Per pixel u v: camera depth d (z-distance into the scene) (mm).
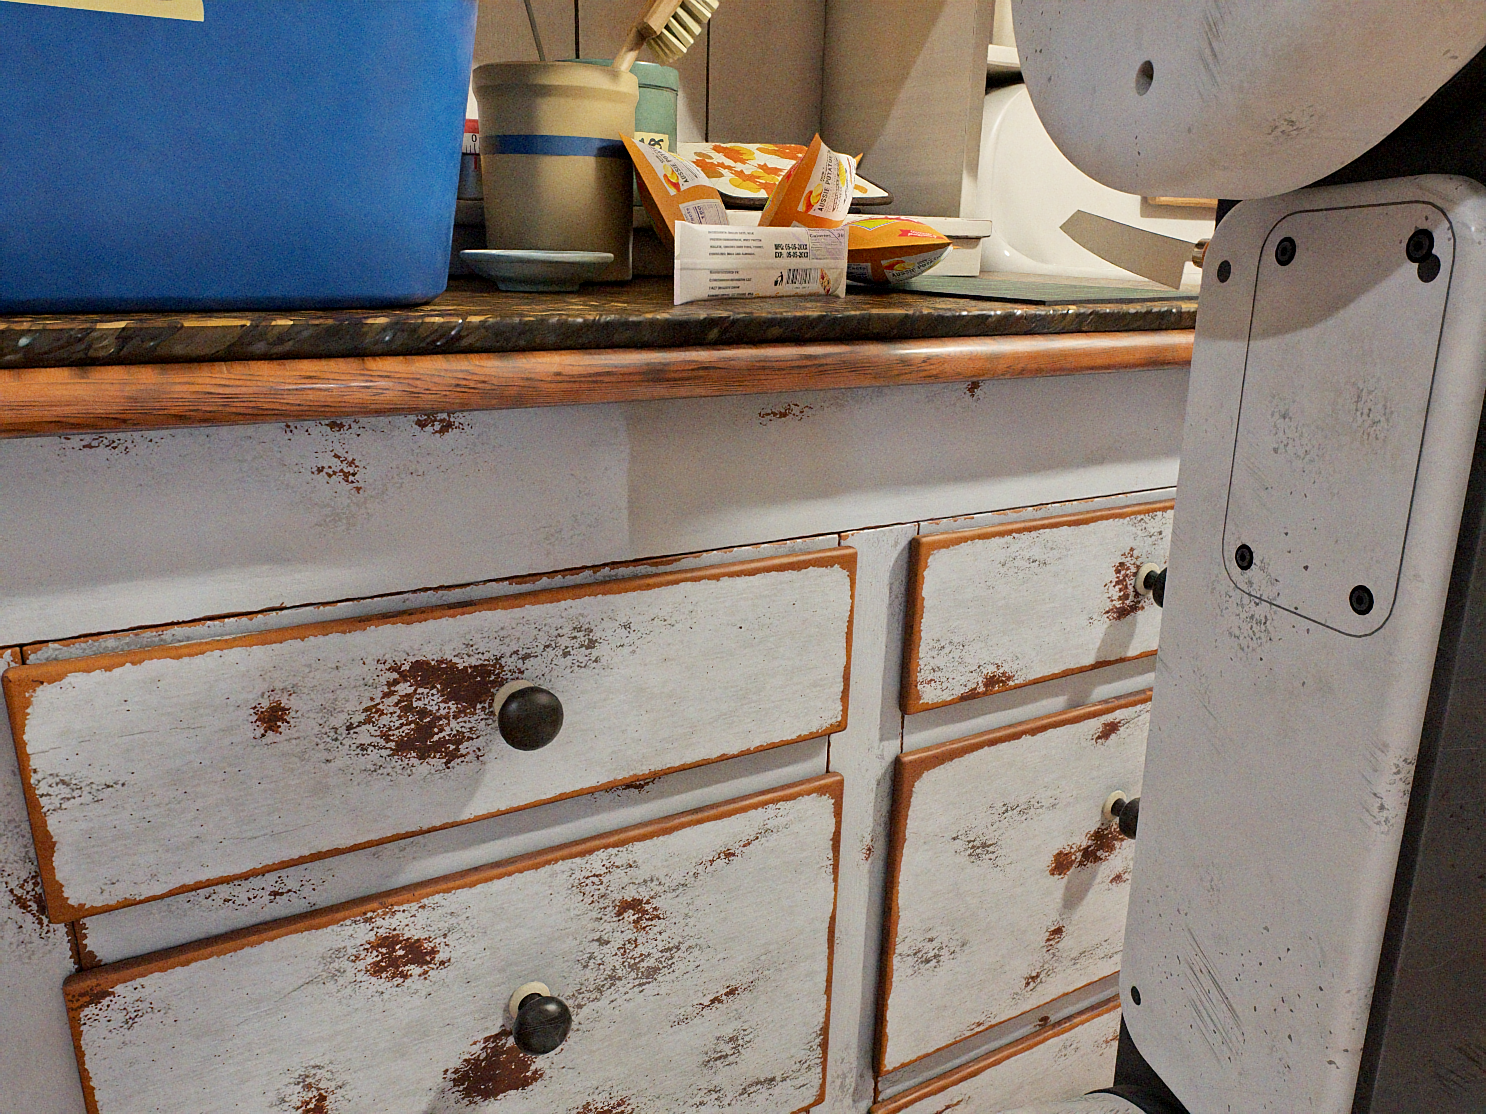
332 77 455
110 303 447
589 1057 658
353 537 513
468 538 542
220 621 494
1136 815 824
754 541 629
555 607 564
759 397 604
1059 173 1298
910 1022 804
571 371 497
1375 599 247
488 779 572
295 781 520
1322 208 258
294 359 447
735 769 668
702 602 609
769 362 548
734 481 611
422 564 533
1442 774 244
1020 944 845
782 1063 746
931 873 770
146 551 470
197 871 508
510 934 605
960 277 983
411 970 580
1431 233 228
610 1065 669
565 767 593
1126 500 782
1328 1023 267
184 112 433
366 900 560
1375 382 244
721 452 601
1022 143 1265
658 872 646
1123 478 774
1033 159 1275
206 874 510
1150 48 234
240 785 507
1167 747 328
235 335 432
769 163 1009
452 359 474
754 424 607
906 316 596
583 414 554
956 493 697
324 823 533
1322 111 206
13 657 456
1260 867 289
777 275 630
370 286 497
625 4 1093
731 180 941
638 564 594
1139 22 237
